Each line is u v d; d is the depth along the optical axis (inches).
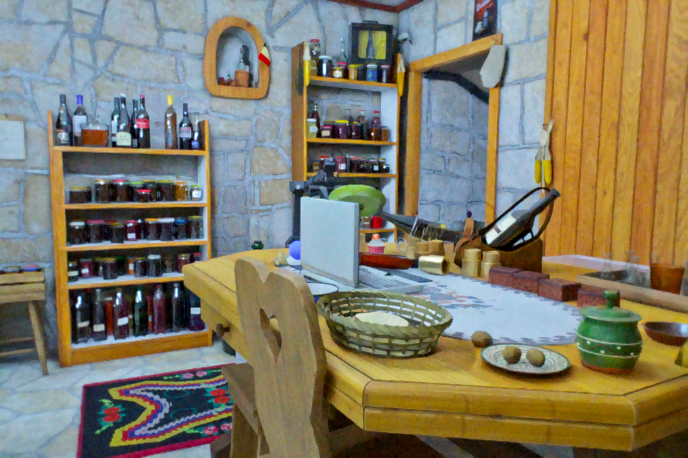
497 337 39.43
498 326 42.32
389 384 30.54
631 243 91.23
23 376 108.29
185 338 125.04
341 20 145.73
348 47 145.98
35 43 113.40
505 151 117.79
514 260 65.04
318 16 142.59
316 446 34.09
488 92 156.14
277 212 142.52
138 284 127.99
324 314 37.14
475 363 34.10
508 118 116.50
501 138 118.68
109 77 120.65
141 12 122.30
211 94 131.48
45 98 115.24
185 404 95.19
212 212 134.47
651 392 29.85
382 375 31.88
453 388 30.07
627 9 90.27
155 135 126.39
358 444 47.56
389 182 151.31
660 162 85.92
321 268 55.11
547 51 104.79
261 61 135.31
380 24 142.82
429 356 35.31
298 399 35.20
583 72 98.00
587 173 98.06
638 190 89.43
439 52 137.21
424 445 47.51
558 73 103.02
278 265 68.84
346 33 146.78
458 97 154.61
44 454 78.63
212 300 57.81
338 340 37.75
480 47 122.27
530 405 29.12
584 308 34.69
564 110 102.09
